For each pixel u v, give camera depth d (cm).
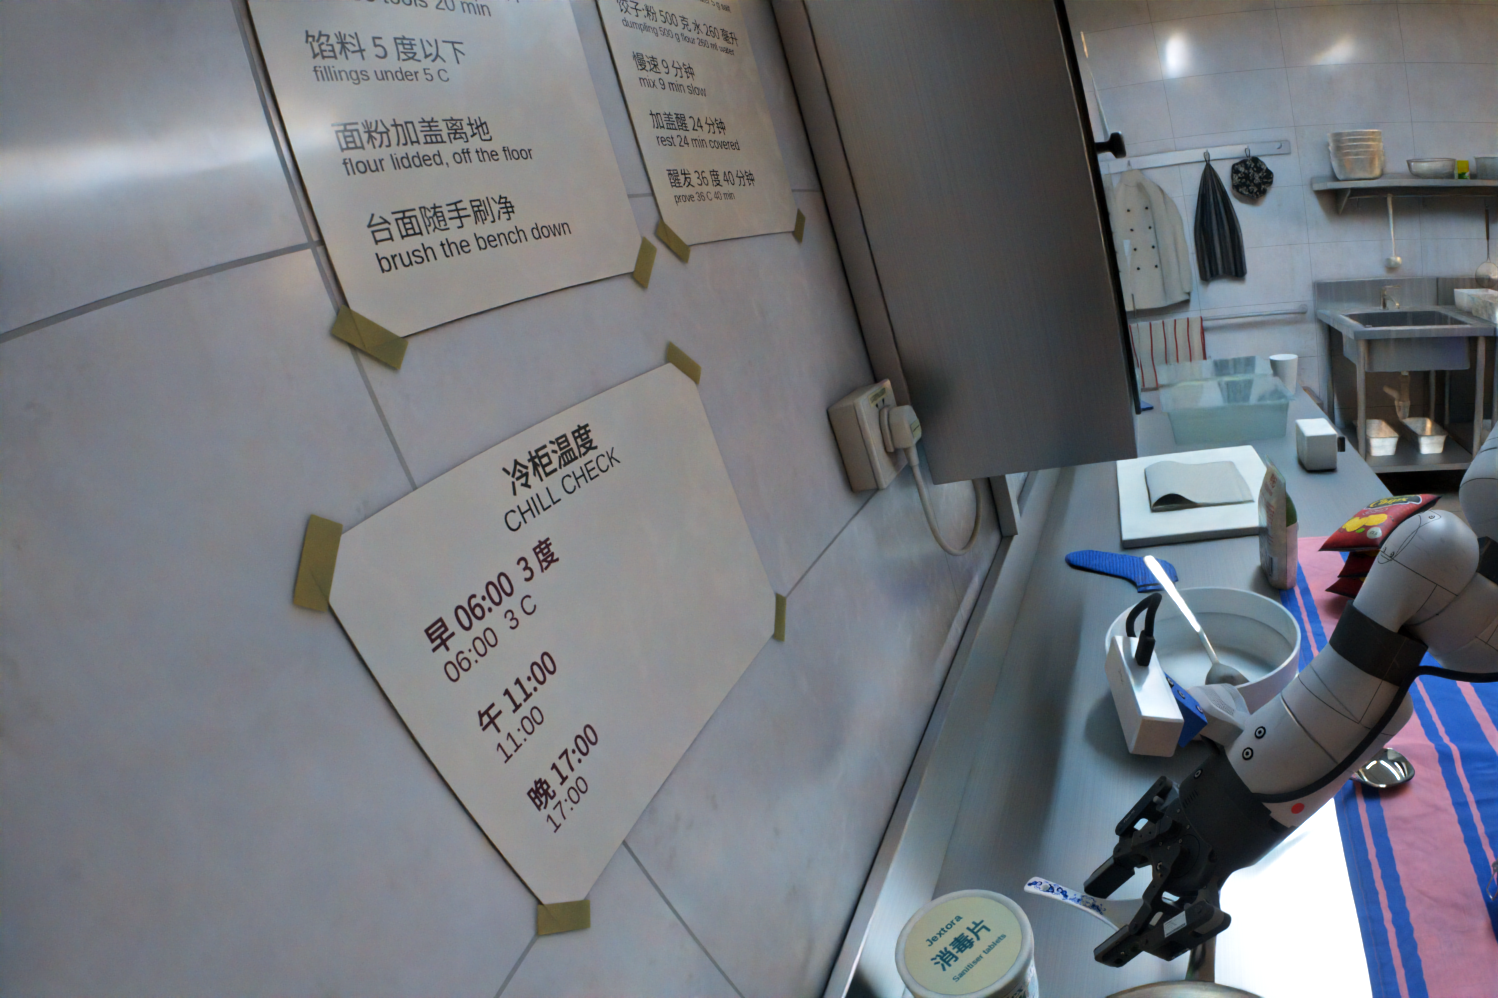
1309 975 54.5
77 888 10.8
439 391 24.3
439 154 21.8
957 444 72.9
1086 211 56.3
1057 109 51.0
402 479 22.9
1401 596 35.4
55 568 10.6
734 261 45.7
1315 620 95.8
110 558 12.3
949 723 79.9
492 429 27.3
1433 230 276.2
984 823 78.7
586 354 32.7
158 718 13.8
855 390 64.6
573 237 30.6
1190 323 329.4
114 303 11.1
